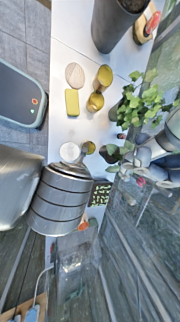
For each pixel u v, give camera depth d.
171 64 0.524
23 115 0.757
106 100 0.427
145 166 0.079
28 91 0.717
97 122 0.448
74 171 0.071
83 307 0.684
